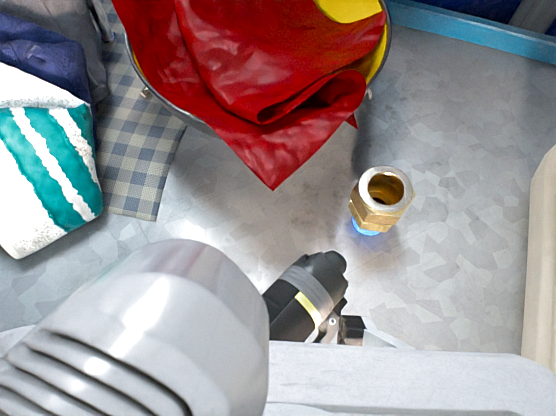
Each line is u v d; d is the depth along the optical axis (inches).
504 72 16.50
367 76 13.66
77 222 13.31
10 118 12.07
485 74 16.44
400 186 12.35
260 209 14.28
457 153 15.14
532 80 16.40
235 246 13.80
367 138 15.32
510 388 5.56
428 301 13.23
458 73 16.43
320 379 5.52
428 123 15.58
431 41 16.99
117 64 16.37
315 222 14.13
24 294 13.16
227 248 13.78
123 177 14.61
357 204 12.41
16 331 5.95
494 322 13.02
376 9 13.81
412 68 16.48
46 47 12.79
